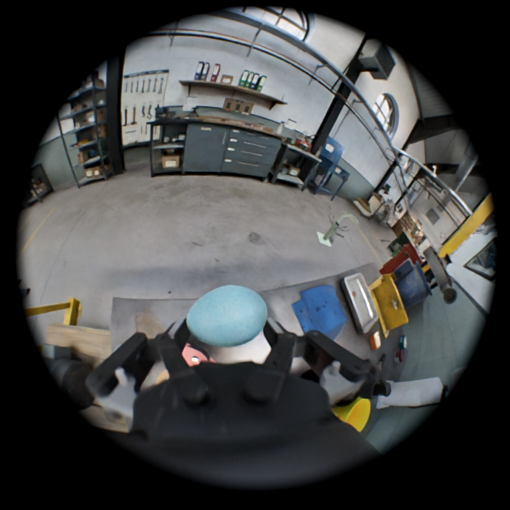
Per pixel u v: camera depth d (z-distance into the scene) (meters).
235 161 1.724
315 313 0.302
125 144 1.034
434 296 0.448
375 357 0.237
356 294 0.387
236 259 1.084
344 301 0.358
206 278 0.907
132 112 0.670
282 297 0.311
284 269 1.170
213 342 0.089
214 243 1.109
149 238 0.913
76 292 0.329
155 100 0.725
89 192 0.835
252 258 1.138
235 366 0.052
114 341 0.114
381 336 0.299
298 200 2.163
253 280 1.016
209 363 0.052
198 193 1.470
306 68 0.628
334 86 0.832
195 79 0.623
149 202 1.145
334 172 2.221
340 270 1.416
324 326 0.283
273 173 2.228
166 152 1.454
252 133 1.402
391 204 3.818
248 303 0.102
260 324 0.101
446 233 2.723
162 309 0.206
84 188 0.815
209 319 0.090
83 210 0.669
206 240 1.101
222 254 1.070
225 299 0.099
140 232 0.907
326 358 0.054
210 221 1.246
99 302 0.436
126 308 0.168
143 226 0.953
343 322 0.305
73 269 0.379
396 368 0.197
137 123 0.879
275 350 0.060
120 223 0.859
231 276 0.980
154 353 0.054
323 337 0.073
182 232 1.068
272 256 1.218
